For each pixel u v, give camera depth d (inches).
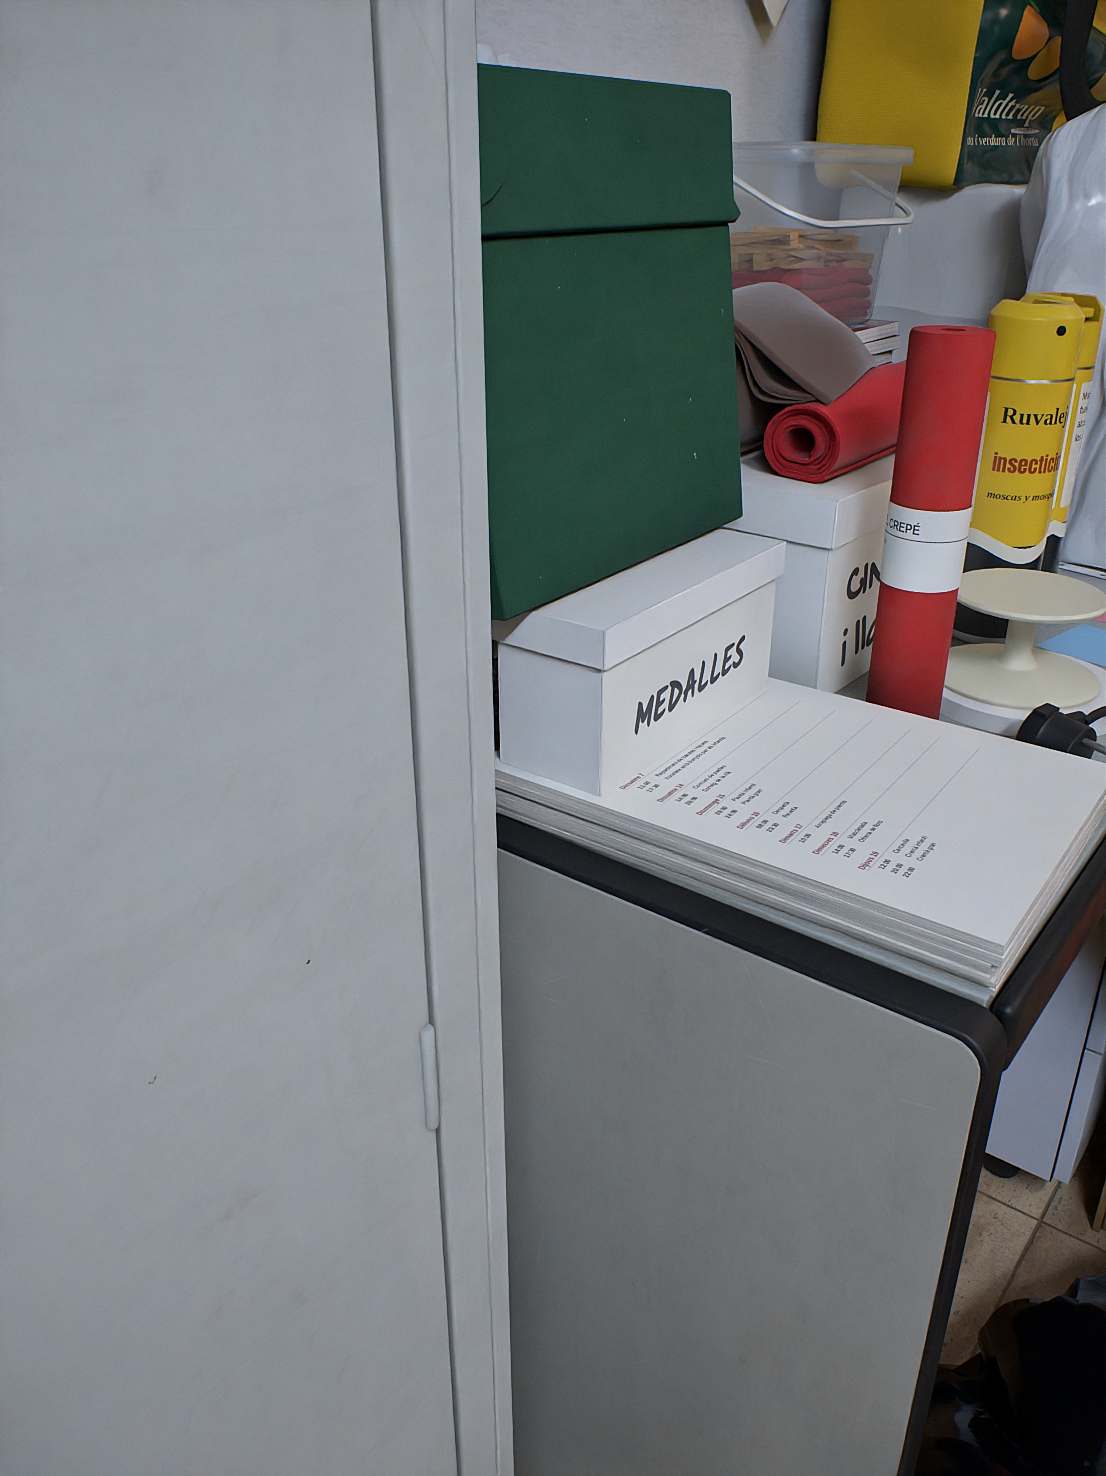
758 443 33.64
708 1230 25.19
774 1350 25.21
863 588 31.97
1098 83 47.57
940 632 28.57
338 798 13.24
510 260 21.75
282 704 12.19
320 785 12.95
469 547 13.90
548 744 25.09
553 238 22.65
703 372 27.59
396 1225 16.47
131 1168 12.20
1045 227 39.67
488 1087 17.46
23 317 8.99
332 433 11.76
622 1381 29.22
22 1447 11.99
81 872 10.76
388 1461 18.04
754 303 32.03
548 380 23.09
